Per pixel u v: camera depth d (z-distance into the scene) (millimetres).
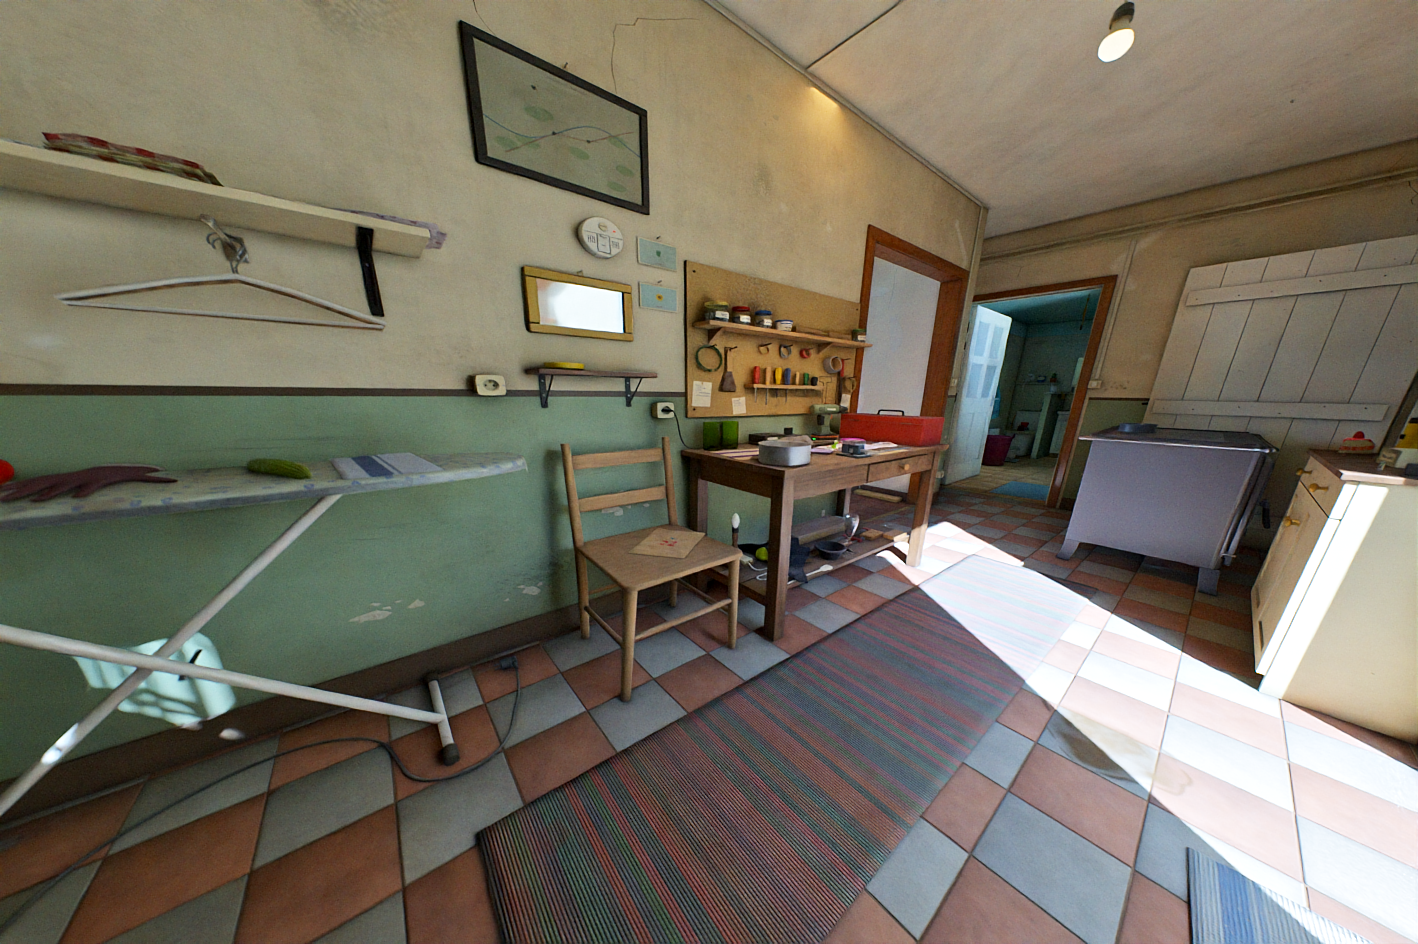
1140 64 1523
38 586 775
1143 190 2451
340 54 853
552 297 1202
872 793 894
